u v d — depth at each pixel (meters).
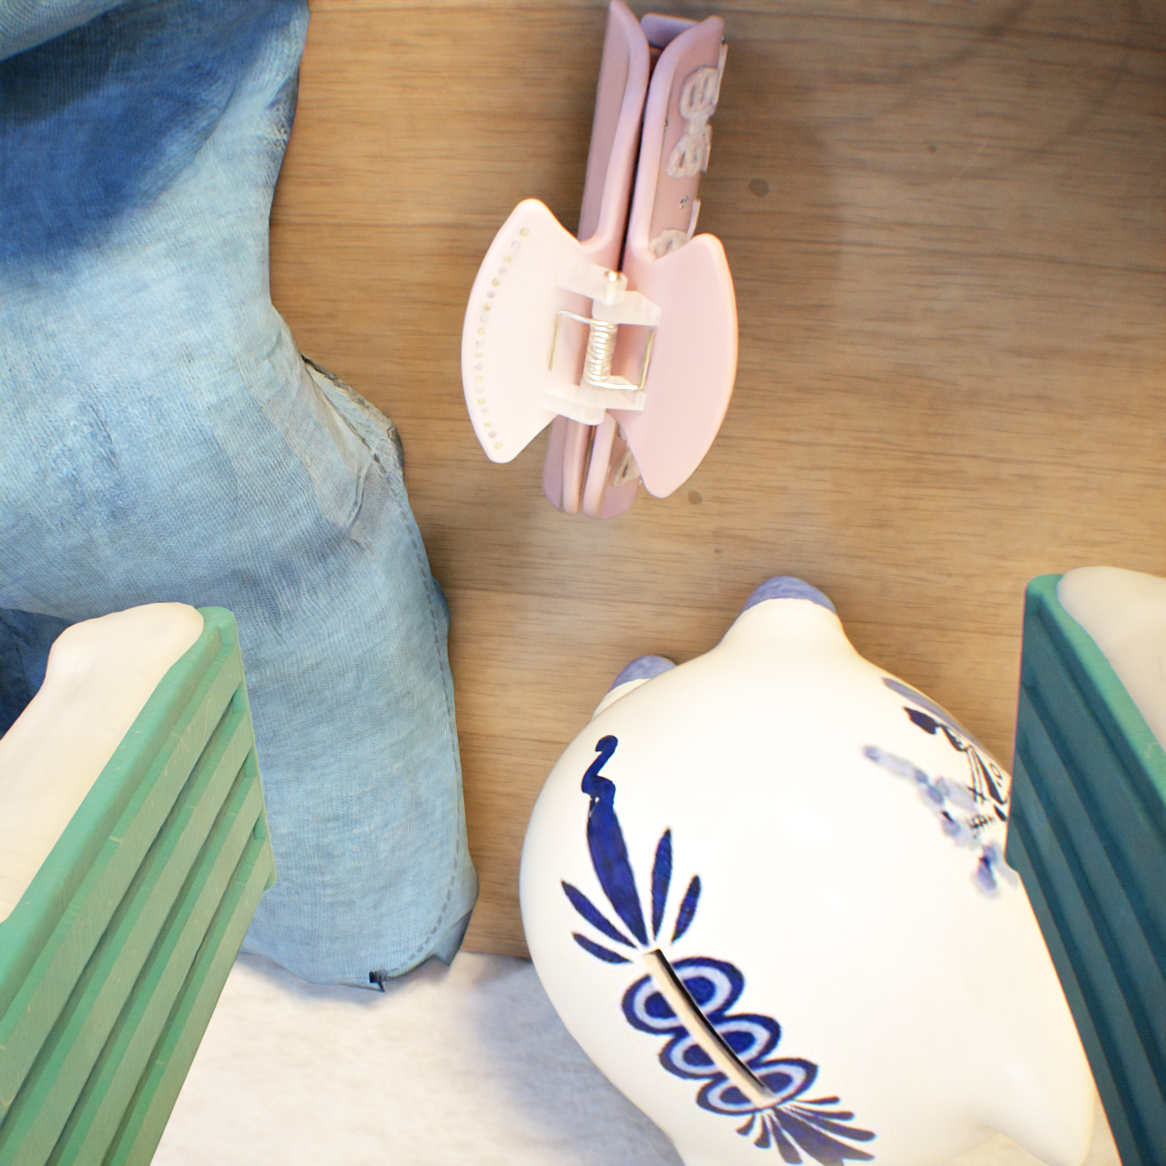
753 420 0.294
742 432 0.297
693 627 0.330
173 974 0.104
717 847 0.260
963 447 0.285
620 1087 0.295
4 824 0.092
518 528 0.326
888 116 0.248
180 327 0.259
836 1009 0.256
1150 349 0.260
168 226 0.266
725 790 0.262
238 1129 0.389
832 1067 0.261
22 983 0.082
